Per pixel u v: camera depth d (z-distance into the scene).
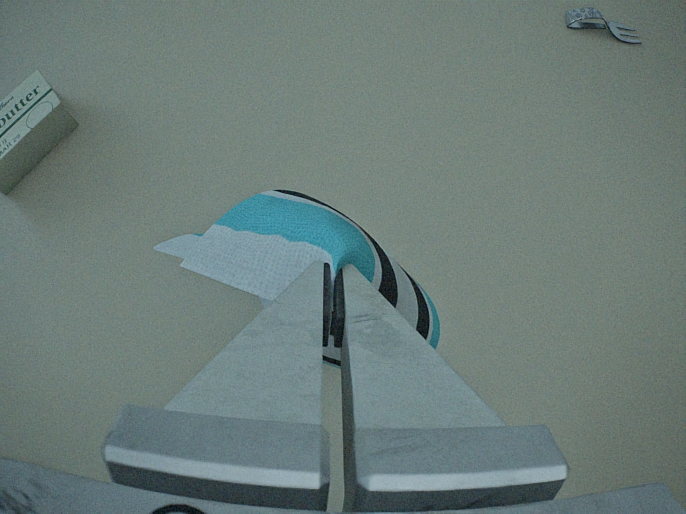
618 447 0.316
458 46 0.411
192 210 0.350
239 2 0.413
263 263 0.150
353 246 0.138
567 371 0.332
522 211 0.367
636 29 0.448
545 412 0.322
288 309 0.104
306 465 0.054
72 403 0.302
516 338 0.337
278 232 0.155
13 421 0.292
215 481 0.052
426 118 0.385
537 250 0.358
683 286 0.358
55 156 0.356
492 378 0.328
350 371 0.085
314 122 0.377
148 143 0.364
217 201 0.353
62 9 0.407
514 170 0.377
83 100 0.374
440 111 0.388
